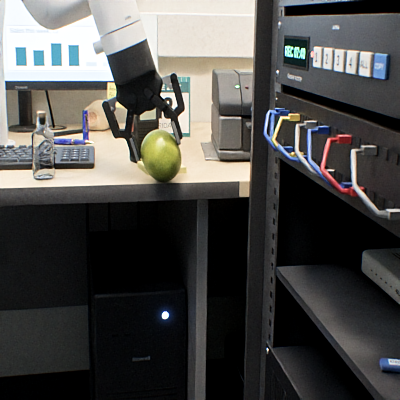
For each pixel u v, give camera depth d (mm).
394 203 646
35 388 1902
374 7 967
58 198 1099
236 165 1280
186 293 1313
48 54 1535
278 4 1006
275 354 1069
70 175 1173
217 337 1986
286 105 972
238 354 1680
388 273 942
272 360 1078
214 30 1745
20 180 1129
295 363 1042
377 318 881
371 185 696
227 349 1606
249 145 1299
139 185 1121
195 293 1237
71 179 1143
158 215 1790
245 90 1306
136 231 1669
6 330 1854
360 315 890
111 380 1318
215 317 1971
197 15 1728
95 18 1045
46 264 1774
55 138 1461
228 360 1596
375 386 715
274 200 1054
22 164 1206
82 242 1780
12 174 1173
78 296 1810
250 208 1101
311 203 1119
